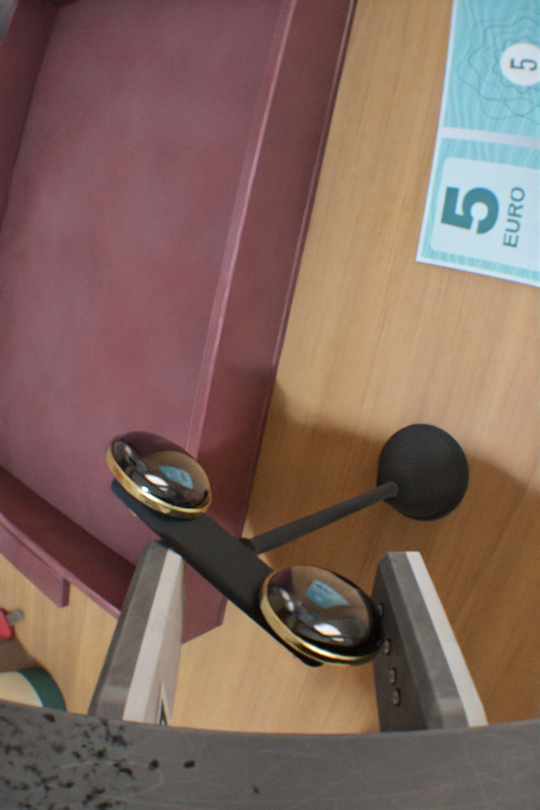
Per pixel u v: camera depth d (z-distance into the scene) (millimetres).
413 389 214
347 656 100
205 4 249
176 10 261
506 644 197
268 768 58
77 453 327
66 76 319
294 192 218
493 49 178
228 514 252
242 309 217
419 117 200
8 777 52
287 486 250
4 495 342
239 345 222
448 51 189
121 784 54
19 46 316
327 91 213
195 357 268
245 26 237
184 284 269
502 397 194
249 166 197
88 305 311
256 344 230
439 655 92
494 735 62
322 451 239
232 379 225
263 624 108
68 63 318
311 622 100
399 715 94
